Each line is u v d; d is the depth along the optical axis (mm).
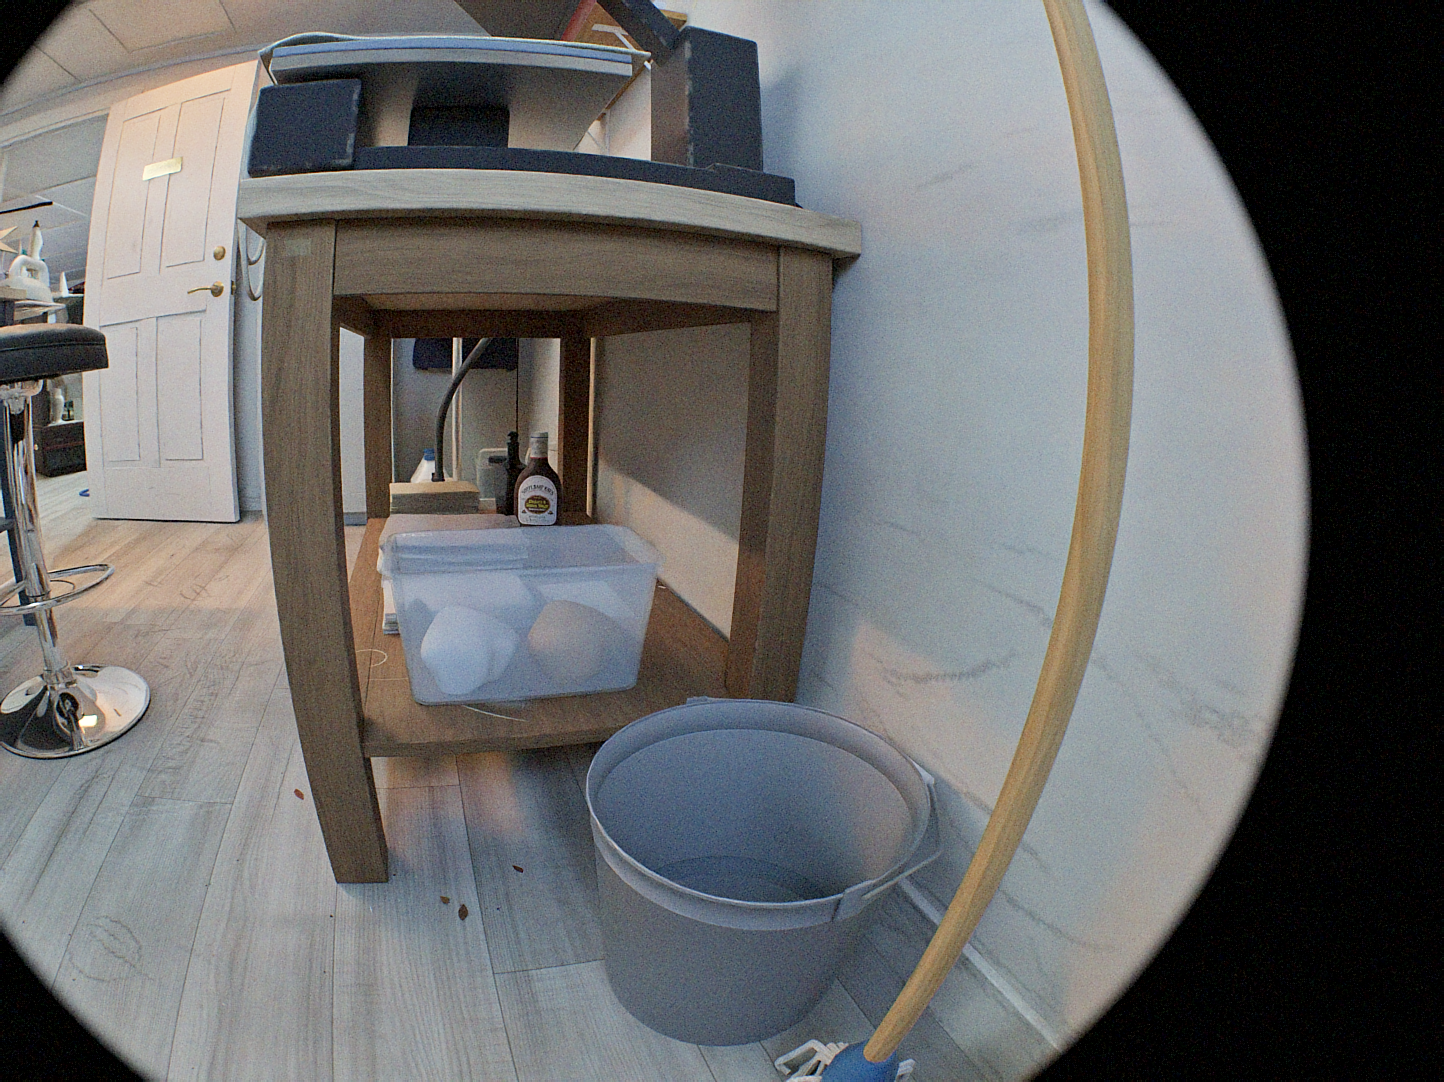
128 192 2040
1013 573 465
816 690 773
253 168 518
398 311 1595
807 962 411
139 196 2051
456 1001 518
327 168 545
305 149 527
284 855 708
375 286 560
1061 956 327
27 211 3398
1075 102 178
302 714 621
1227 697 240
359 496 2382
